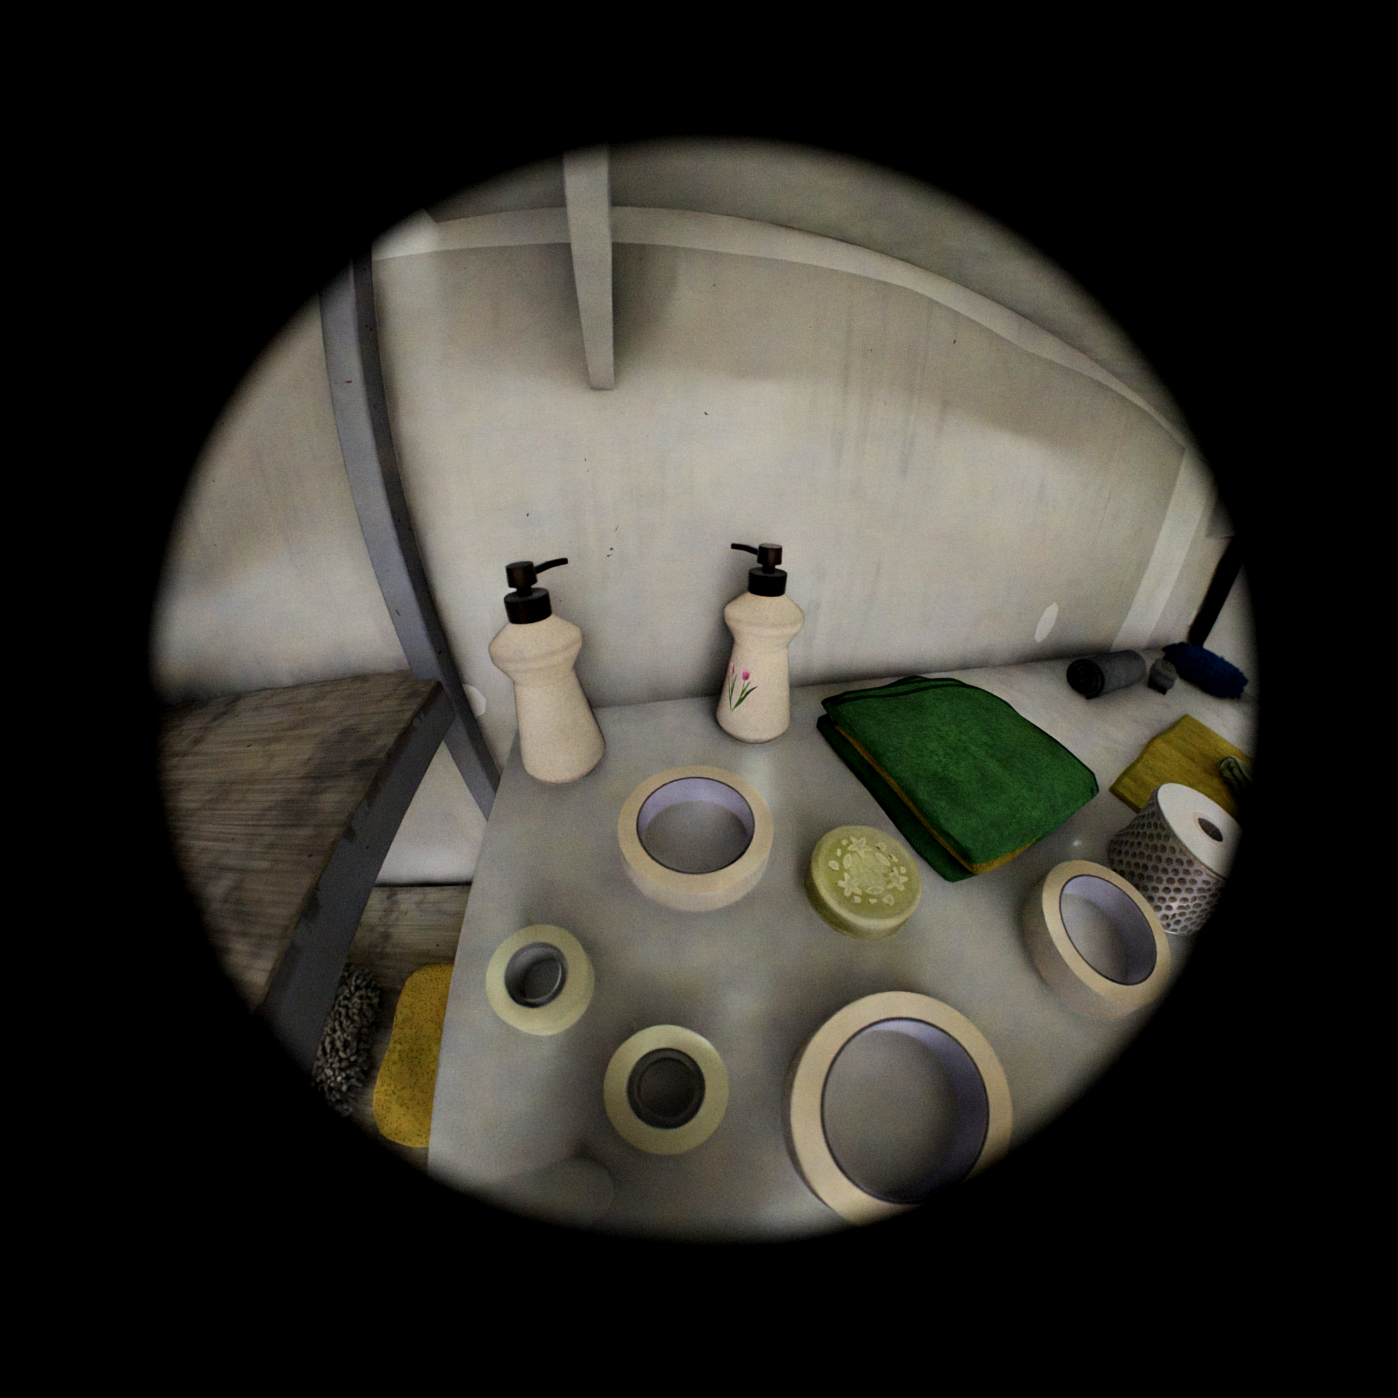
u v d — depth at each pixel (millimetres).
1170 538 426
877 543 347
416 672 291
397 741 231
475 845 476
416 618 266
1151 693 426
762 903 212
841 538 337
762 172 124
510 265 168
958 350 247
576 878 223
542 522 279
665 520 299
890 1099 118
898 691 350
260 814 158
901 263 200
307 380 167
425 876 499
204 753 192
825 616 383
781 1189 91
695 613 353
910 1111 112
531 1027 135
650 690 391
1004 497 339
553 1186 56
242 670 266
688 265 192
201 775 172
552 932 176
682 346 226
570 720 267
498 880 217
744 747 336
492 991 146
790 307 218
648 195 147
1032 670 476
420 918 456
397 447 218
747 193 145
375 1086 231
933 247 168
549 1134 106
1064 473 331
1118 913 165
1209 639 553
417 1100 230
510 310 187
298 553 233
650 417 252
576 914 203
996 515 351
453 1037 135
